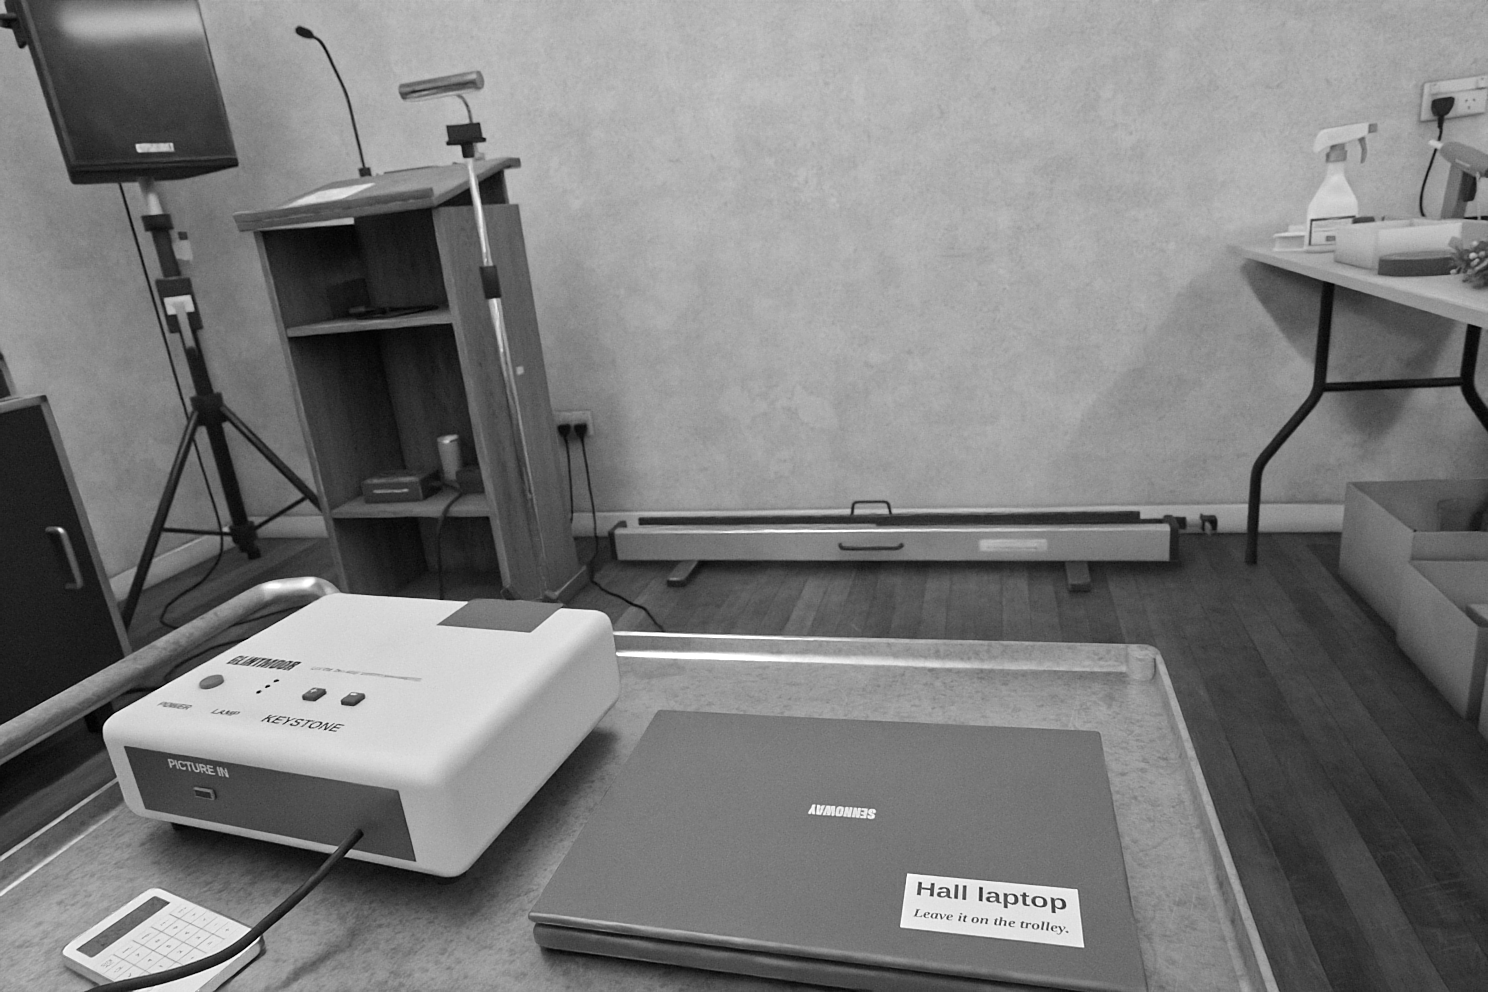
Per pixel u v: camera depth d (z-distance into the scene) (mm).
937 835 536
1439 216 2030
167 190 2882
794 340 2503
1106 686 720
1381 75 1979
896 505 2573
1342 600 1934
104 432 2707
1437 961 1069
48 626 1753
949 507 2534
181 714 629
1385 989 1041
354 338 2283
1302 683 1650
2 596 1674
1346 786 1373
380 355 2379
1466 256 1143
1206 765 1456
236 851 634
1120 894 477
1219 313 2206
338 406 2223
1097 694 711
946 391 2438
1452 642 1530
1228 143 2092
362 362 2311
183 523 2964
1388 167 2027
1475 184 1833
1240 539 2298
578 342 2673
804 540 2390
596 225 2549
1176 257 2193
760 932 478
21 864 634
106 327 2720
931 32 2182
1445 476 2187
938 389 2442
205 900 588
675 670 822
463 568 2526
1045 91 2157
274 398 3022
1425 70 1957
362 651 697
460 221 1937
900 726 650
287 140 2717
